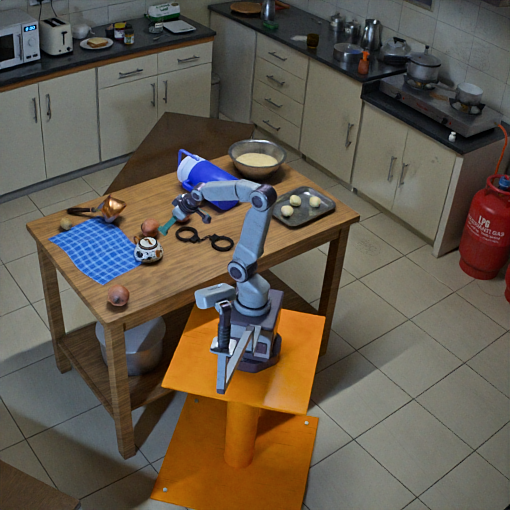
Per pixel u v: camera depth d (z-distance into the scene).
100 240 2.643
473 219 3.809
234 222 2.799
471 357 3.467
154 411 3.062
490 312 3.758
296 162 4.901
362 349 3.470
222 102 5.371
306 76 4.510
